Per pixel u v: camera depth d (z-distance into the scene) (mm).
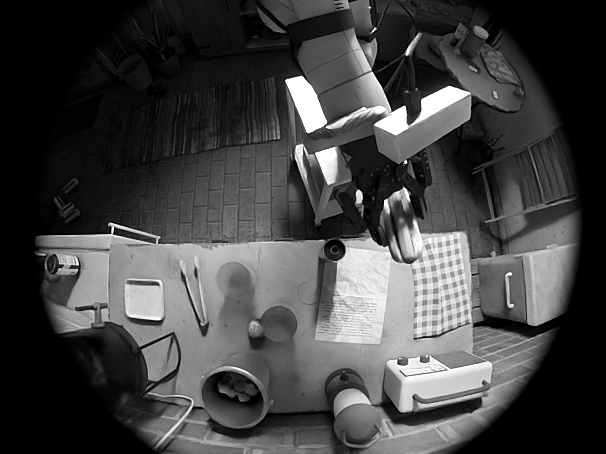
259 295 569
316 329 551
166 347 531
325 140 218
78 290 569
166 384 506
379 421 339
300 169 1344
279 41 1720
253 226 1476
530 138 1115
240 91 1691
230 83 1720
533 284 673
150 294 557
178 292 565
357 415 338
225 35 1541
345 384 445
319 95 238
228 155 1577
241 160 1570
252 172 1552
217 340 541
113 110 1686
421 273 580
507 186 1384
